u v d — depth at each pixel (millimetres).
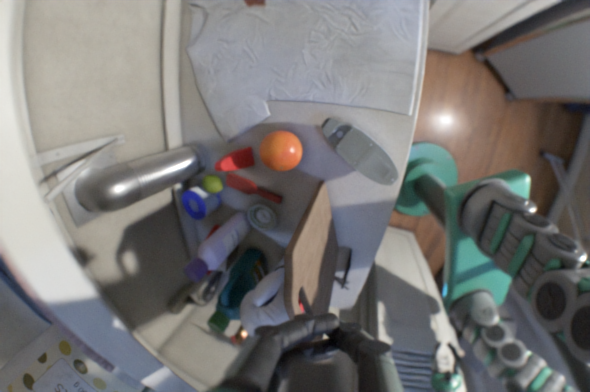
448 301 510
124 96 360
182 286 698
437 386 305
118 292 411
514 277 208
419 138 1065
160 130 499
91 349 51
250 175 538
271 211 534
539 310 127
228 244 486
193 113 521
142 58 369
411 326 609
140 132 435
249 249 639
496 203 289
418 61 295
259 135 483
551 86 379
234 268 554
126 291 439
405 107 343
